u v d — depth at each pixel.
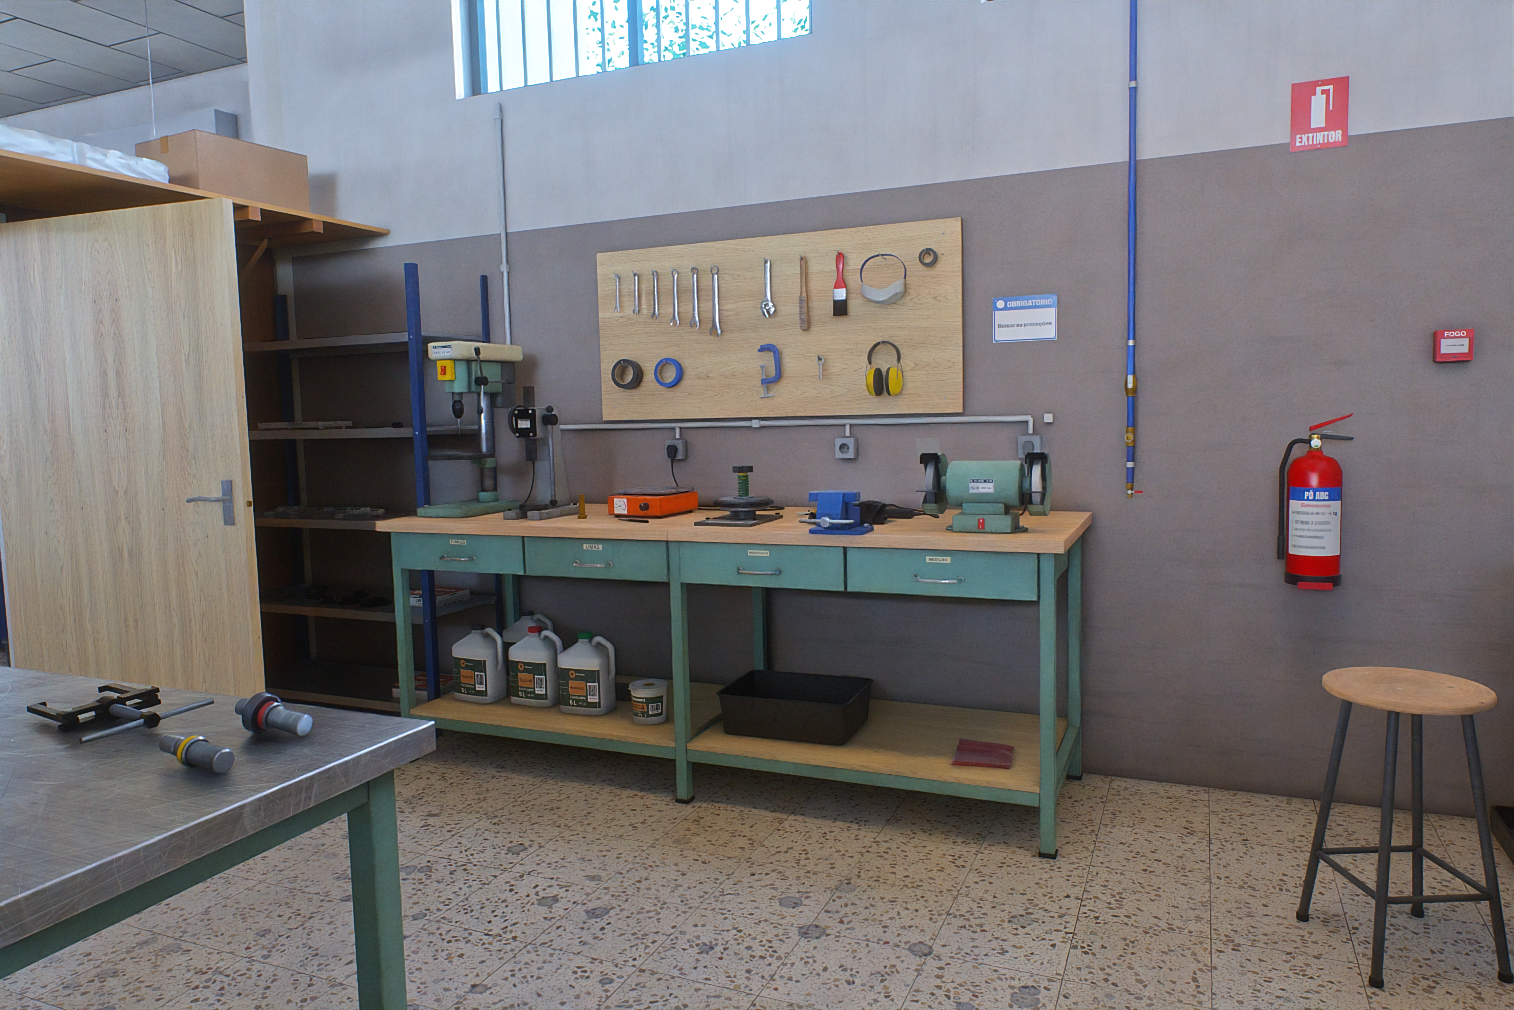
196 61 7.884
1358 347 3.029
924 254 3.455
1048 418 3.385
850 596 3.750
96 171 3.283
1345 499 3.078
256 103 4.717
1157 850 2.855
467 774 3.603
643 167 3.937
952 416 3.538
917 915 2.524
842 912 2.549
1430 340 2.955
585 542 3.338
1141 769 3.388
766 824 3.102
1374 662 3.086
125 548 3.507
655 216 3.935
